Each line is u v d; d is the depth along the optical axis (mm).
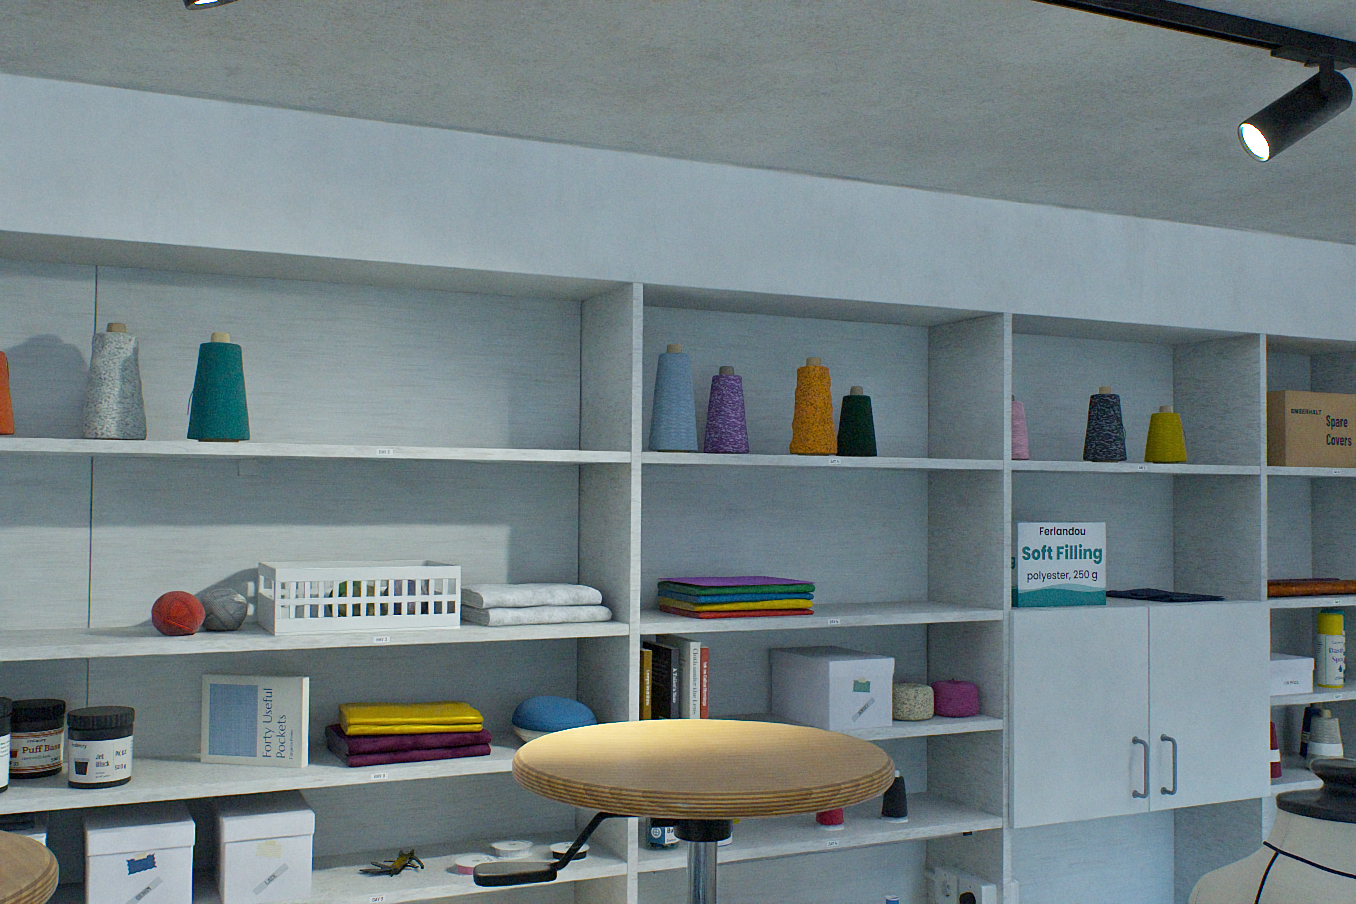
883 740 3191
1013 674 2979
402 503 2708
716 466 2917
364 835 2660
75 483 2450
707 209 2697
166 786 2244
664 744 1230
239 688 2427
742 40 1996
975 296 2980
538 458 2532
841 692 2834
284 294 2618
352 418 2669
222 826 2309
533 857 2625
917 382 3257
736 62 2099
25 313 2421
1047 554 3103
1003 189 2954
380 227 2412
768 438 3076
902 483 3232
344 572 2394
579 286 2682
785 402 3097
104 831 2224
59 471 2439
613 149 2611
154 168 2250
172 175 2262
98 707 2301
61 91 2191
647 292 2755
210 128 2290
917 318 3125
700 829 1158
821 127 2467
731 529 3029
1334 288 3478
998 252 3010
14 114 2161
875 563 3193
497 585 2692
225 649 2283
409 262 2433
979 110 2349
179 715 2517
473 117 2421
